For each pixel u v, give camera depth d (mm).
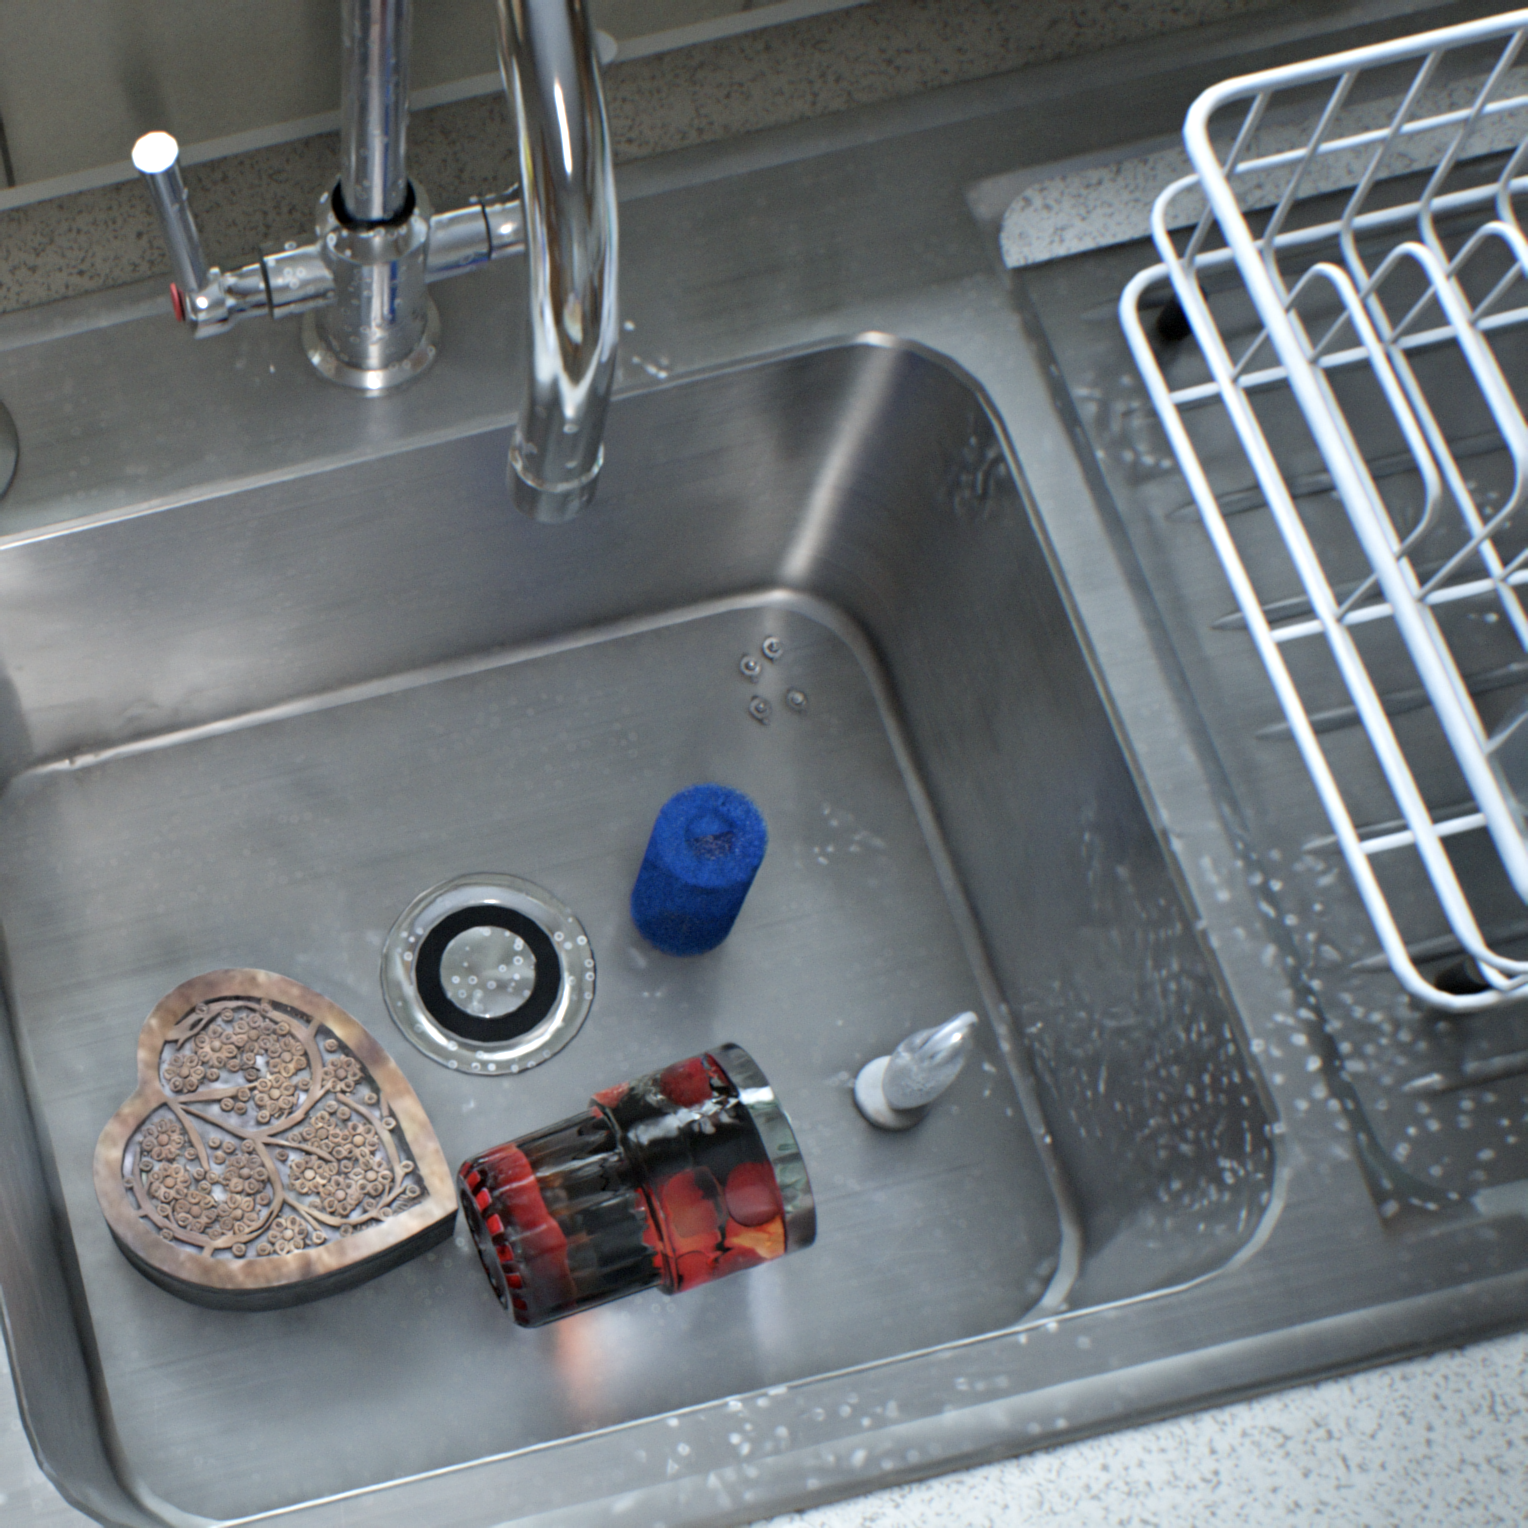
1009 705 931
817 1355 960
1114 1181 931
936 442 933
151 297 927
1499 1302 779
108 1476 941
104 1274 987
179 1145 950
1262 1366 777
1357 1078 812
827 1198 979
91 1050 1017
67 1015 1023
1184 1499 770
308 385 912
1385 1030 817
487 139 944
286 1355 973
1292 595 868
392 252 838
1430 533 872
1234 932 824
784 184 927
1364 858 809
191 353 920
